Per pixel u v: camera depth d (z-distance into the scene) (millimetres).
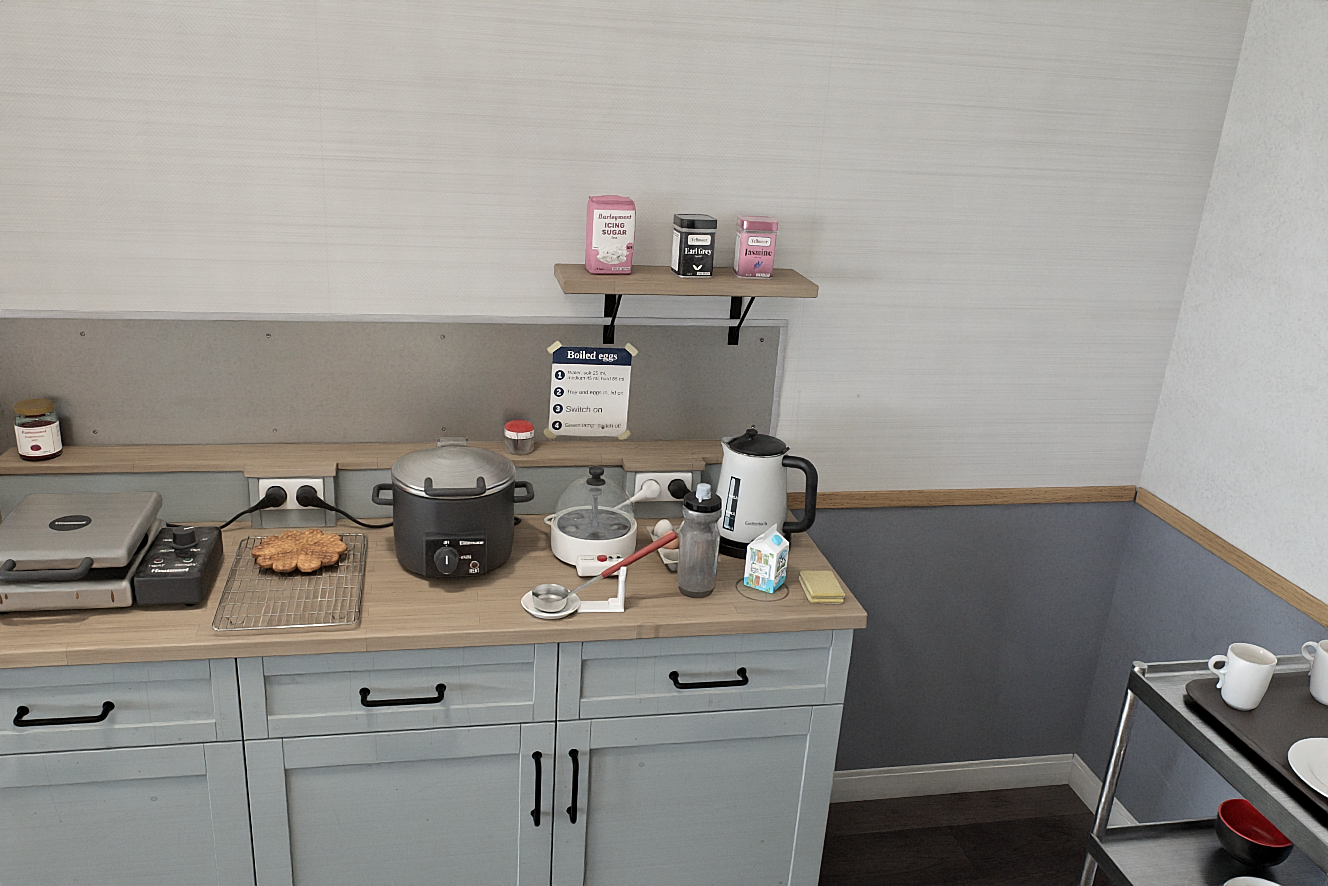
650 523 2269
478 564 1929
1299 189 2163
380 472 2179
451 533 1916
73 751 1771
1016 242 2376
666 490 2267
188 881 1907
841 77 2176
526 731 1919
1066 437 2581
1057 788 2947
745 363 2353
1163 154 2368
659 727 1971
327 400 2208
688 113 2144
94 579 1773
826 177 2243
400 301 2169
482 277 2182
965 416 2508
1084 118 2304
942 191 2302
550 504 2274
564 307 2236
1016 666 2801
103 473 2074
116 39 1911
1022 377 2500
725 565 2102
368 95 2021
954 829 2763
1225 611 2381
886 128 2230
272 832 1894
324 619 1820
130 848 1861
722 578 2049
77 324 2065
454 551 1907
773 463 2096
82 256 2027
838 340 2379
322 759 1861
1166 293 2493
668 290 2084
